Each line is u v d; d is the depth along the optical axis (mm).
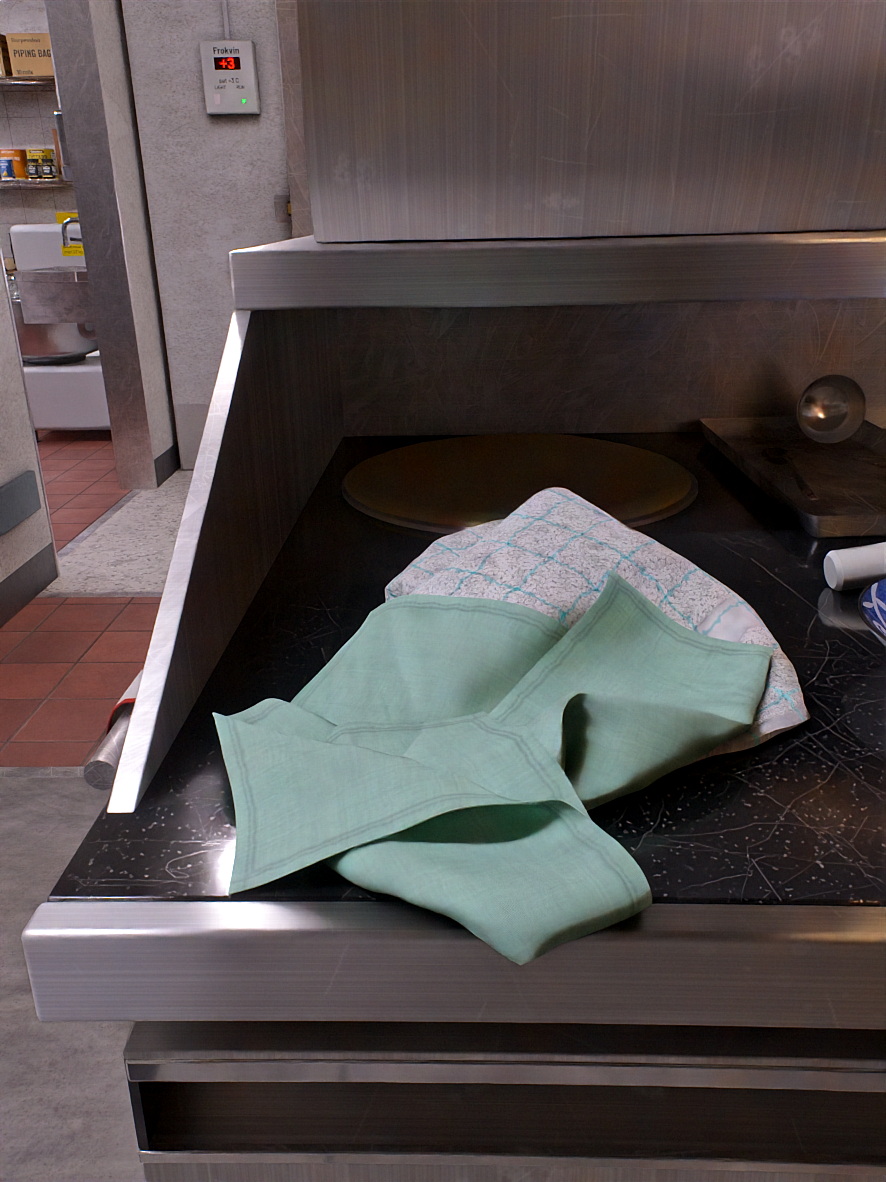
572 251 598
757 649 477
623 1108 401
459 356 1015
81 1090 1312
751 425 1004
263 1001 343
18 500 2823
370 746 414
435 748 411
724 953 330
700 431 1038
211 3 3713
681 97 637
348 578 647
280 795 385
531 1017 343
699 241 607
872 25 620
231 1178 392
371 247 627
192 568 483
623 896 325
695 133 645
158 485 4130
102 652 2595
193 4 3717
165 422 4231
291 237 4006
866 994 334
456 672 461
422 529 741
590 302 609
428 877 332
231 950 335
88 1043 1384
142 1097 381
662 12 620
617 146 649
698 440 1000
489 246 609
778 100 636
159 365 4159
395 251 601
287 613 593
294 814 376
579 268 601
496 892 323
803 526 719
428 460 906
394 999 341
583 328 1001
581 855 339
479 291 608
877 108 637
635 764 393
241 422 587
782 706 451
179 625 461
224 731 414
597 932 330
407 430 1046
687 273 601
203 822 393
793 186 658
